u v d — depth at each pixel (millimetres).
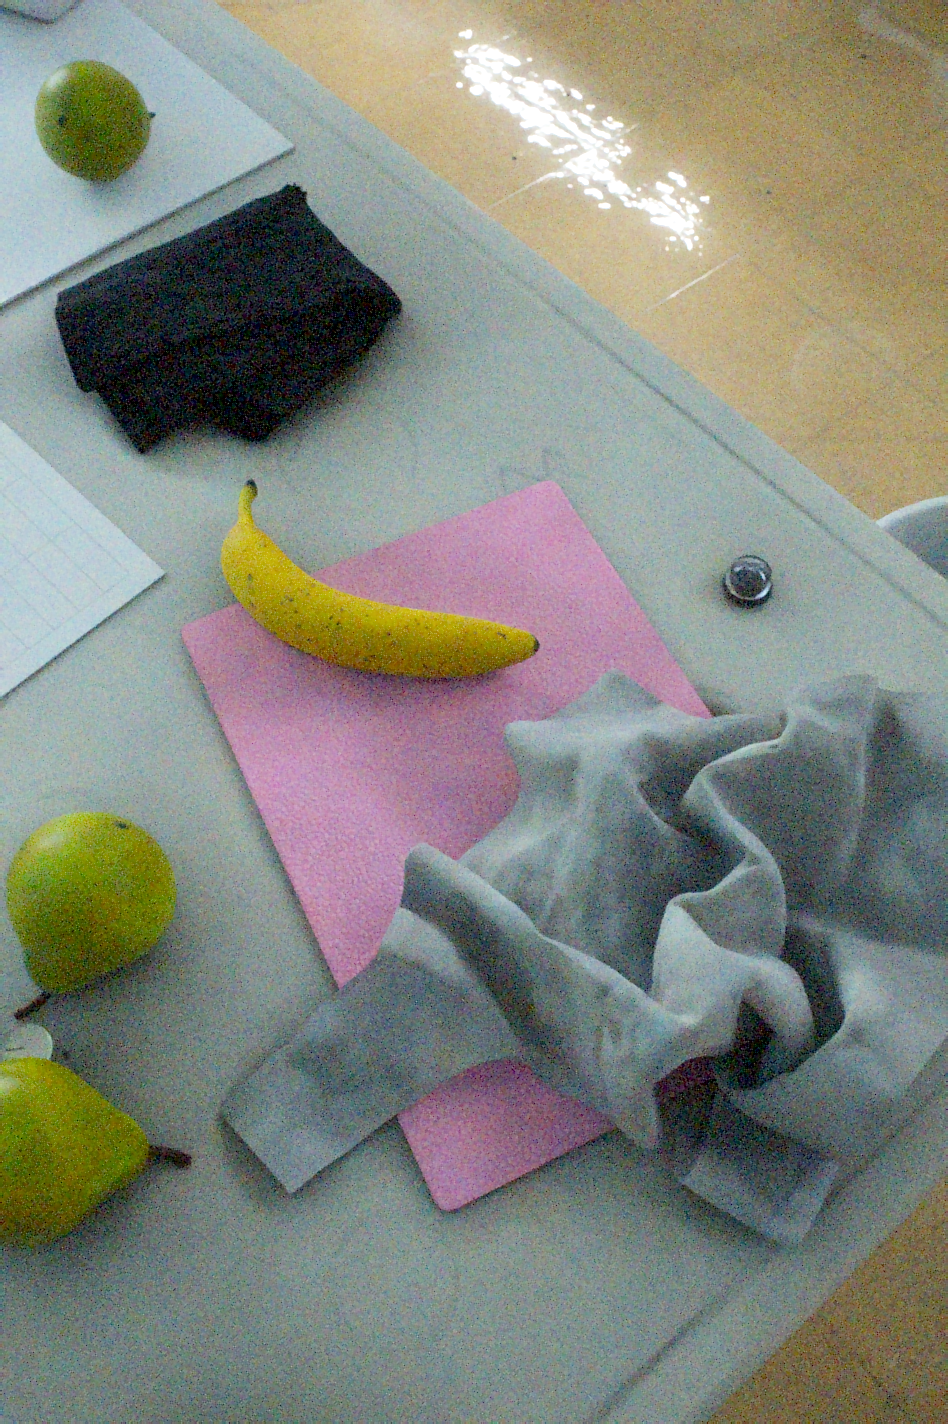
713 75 2042
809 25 2106
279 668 635
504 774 604
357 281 718
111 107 769
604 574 660
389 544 671
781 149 1950
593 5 2142
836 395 1701
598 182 1918
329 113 855
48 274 779
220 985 561
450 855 585
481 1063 538
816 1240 505
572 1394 480
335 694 628
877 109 1995
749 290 1801
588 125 1985
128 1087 540
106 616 656
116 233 796
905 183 1908
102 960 528
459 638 606
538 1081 534
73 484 701
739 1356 485
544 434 712
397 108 2014
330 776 606
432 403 725
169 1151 522
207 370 706
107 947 521
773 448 705
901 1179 516
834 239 1849
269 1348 490
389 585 659
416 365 740
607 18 2123
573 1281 500
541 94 2025
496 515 679
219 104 857
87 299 733
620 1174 519
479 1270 503
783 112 1994
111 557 674
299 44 2103
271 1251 507
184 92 865
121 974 565
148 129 800
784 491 690
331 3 2158
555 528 675
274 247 742
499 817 594
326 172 825
